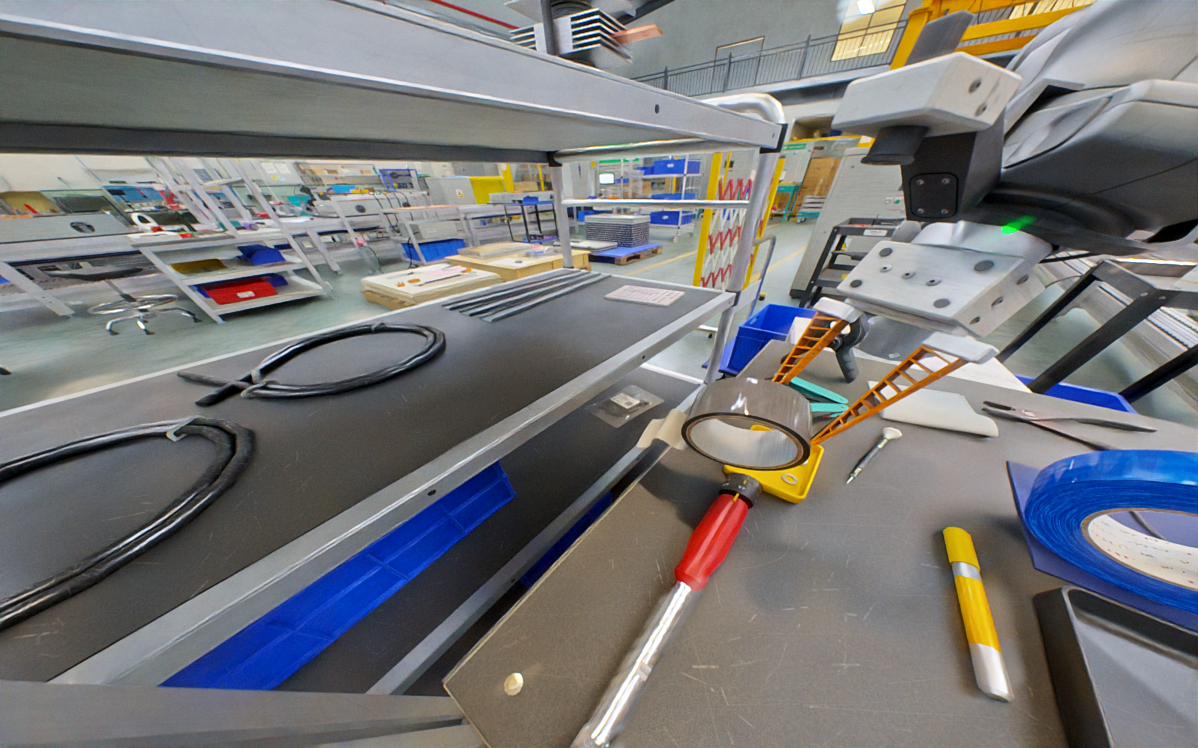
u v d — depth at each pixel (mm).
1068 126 116
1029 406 449
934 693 204
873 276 195
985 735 189
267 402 380
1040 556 273
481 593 458
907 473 354
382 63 144
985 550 280
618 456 677
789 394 240
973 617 229
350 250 4086
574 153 718
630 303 654
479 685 213
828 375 532
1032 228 148
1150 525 294
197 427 326
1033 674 211
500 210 5346
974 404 456
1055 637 217
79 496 268
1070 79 134
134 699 73
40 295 2653
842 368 501
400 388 399
